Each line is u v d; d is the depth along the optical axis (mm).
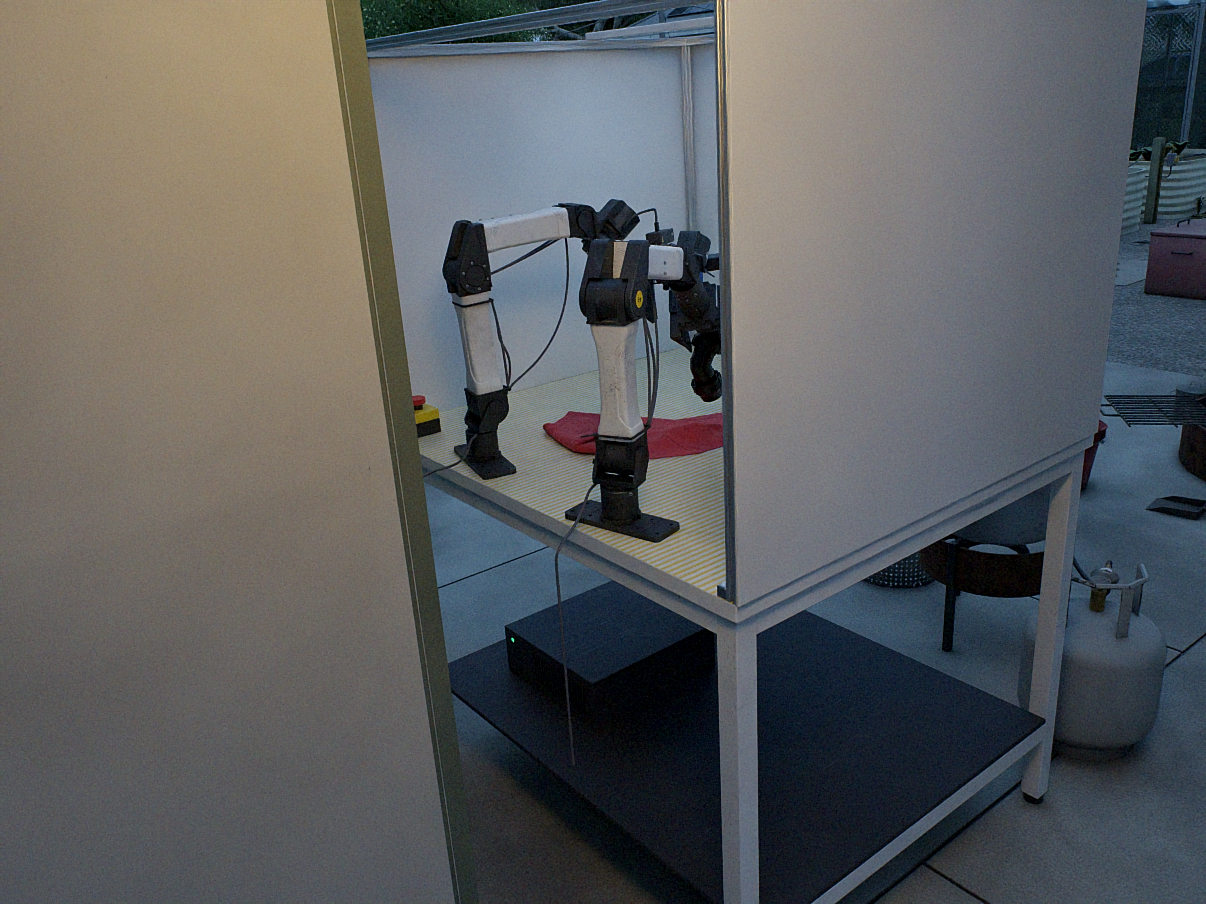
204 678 1034
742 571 1388
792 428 1382
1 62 804
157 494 960
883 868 2108
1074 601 2409
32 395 874
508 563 3580
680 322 1922
